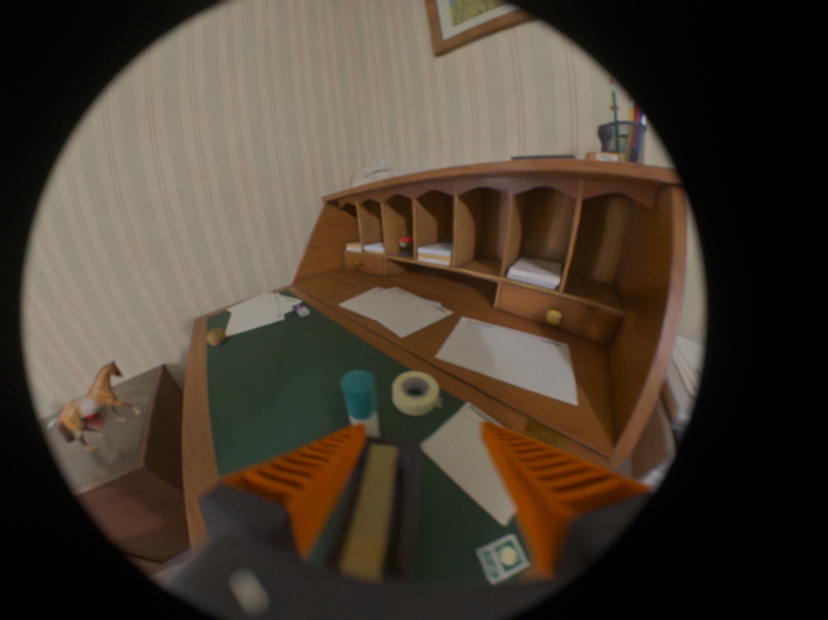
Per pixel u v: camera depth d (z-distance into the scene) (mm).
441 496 133
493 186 325
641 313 154
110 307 394
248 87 428
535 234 421
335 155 718
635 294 182
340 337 375
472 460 156
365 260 725
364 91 626
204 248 549
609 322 231
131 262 411
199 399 248
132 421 314
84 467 180
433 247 532
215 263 587
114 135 259
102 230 328
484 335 331
